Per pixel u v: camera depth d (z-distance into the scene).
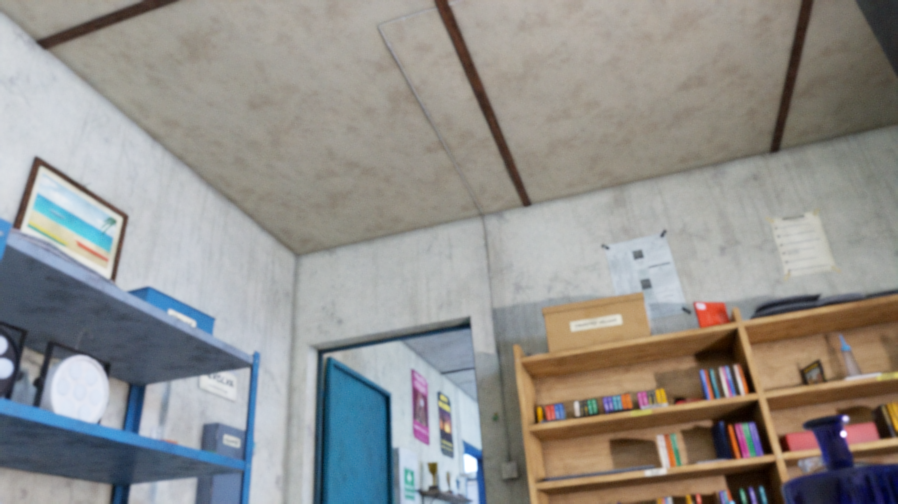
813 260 2.732
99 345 1.862
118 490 2.055
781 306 2.439
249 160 2.806
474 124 2.692
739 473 2.443
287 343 3.332
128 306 1.631
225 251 2.964
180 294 2.595
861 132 2.918
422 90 2.485
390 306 3.290
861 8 0.318
